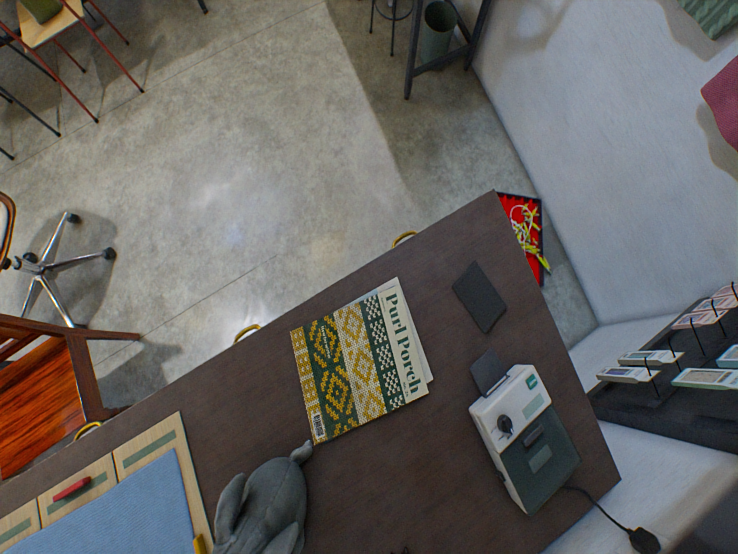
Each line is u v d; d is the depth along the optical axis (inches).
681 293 46.56
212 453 23.66
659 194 45.03
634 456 27.80
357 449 24.00
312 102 76.70
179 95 76.71
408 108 76.85
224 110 75.94
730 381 22.90
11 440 43.61
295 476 21.20
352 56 79.70
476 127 76.24
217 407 24.35
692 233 42.14
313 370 24.64
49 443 43.72
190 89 77.09
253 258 68.64
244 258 68.60
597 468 23.94
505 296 26.57
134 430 23.81
